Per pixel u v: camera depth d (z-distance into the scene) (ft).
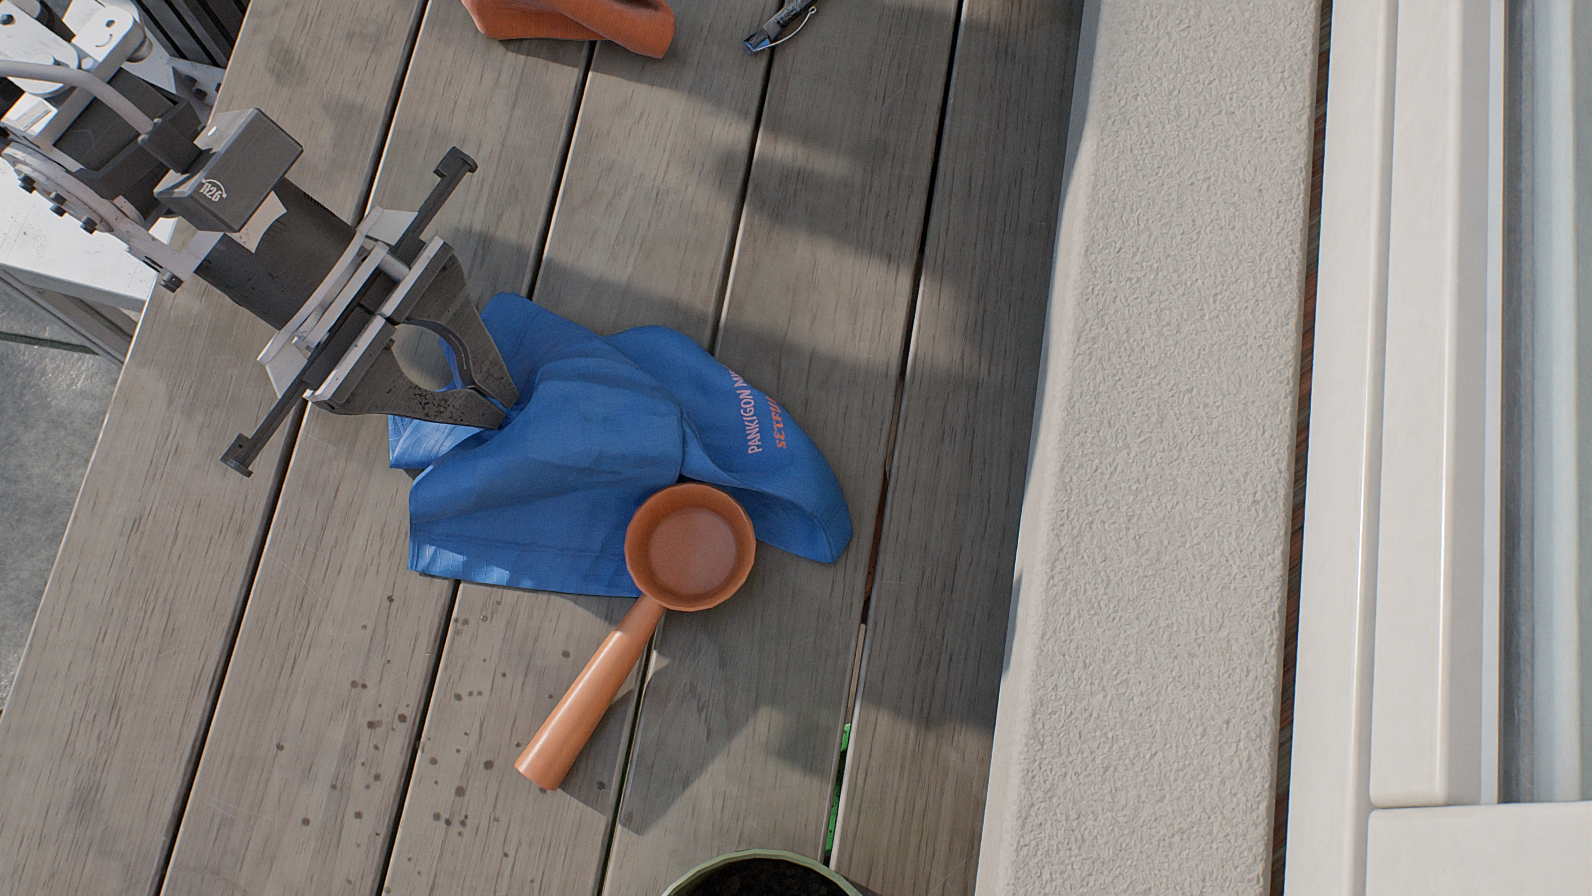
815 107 2.336
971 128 2.323
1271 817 1.567
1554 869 0.991
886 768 1.988
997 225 2.265
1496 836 1.081
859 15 2.394
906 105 2.337
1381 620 1.378
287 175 2.297
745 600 2.067
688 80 2.353
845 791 1.979
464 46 2.376
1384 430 1.453
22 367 5.201
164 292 2.229
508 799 1.976
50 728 2.009
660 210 2.275
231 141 1.490
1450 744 1.211
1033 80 2.352
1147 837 1.556
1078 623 1.634
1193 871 1.545
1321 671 1.488
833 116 2.330
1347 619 1.437
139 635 2.052
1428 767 1.220
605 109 2.336
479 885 1.938
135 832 1.962
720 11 2.397
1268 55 1.882
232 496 2.120
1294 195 1.814
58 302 3.984
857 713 2.014
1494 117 1.411
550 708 2.016
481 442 1.958
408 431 2.102
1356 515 1.460
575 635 2.051
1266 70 1.875
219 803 1.975
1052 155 2.306
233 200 1.501
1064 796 1.571
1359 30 1.719
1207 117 1.852
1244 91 1.864
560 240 2.258
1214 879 1.542
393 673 2.033
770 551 2.091
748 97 2.342
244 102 2.341
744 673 2.032
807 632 2.051
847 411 2.162
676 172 2.297
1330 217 1.713
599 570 2.073
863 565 2.084
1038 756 1.585
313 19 2.394
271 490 2.124
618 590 2.063
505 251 2.251
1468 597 1.253
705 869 1.523
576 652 2.042
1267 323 1.756
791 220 2.268
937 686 2.026
